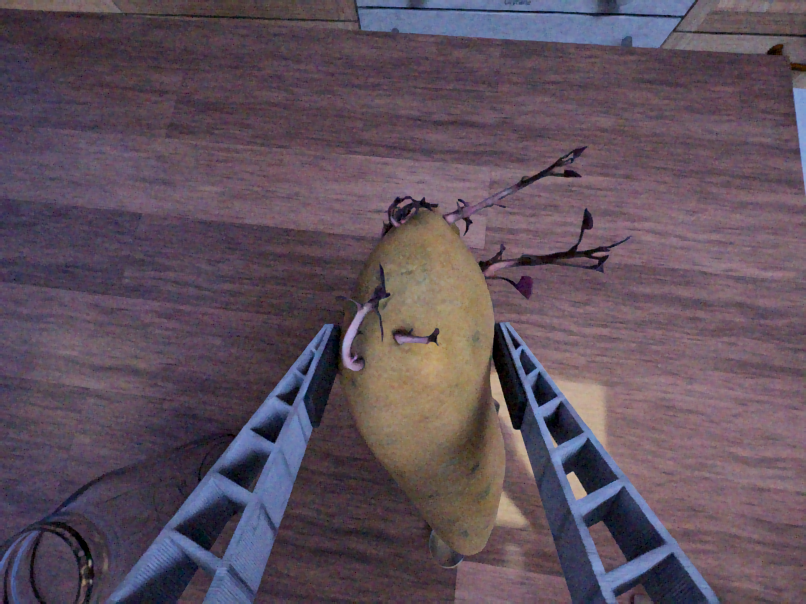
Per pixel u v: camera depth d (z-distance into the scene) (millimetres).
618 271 387
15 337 405
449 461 87
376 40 469
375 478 354
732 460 342
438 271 83
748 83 429
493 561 334
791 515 330
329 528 347
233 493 59
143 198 435
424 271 82
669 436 350
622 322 376
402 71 457
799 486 335
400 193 420
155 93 468
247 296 402
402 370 78
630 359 367
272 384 379
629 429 353
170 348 393
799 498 333
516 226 404
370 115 445
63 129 463
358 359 81
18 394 390
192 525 56
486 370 89
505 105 439
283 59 470
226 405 377
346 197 422
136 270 415
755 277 379
